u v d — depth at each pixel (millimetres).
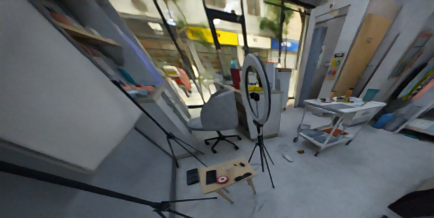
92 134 418
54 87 389
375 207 1118
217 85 2233
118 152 811
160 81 1967
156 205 539
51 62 422
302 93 3492
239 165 855
